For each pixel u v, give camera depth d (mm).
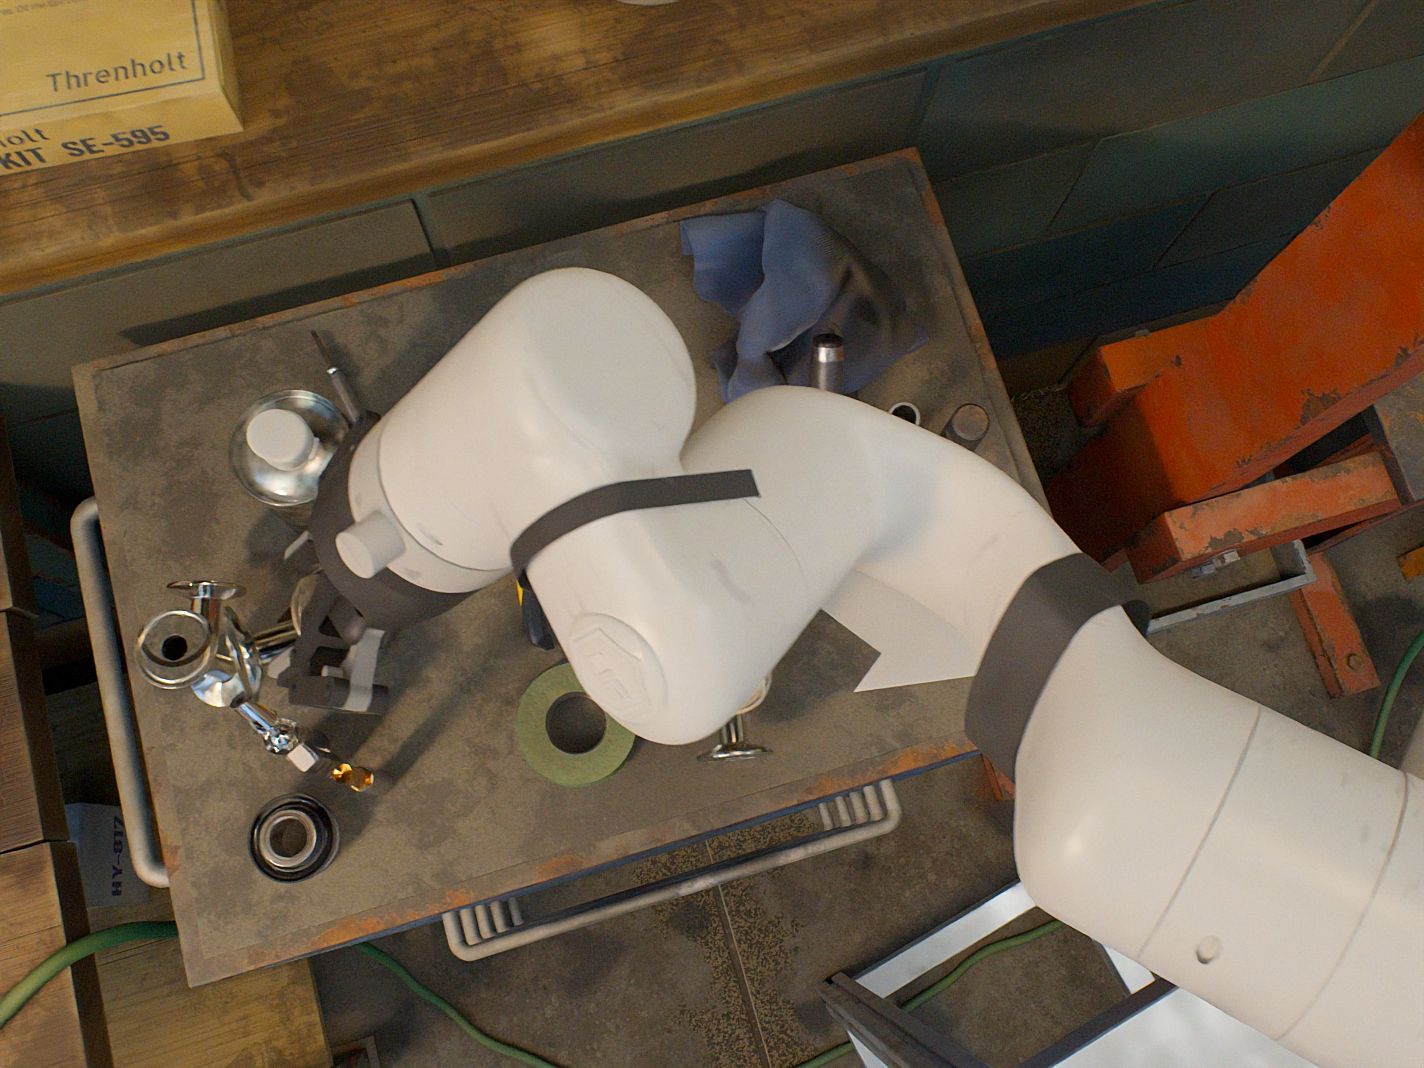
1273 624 1914
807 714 925
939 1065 1063
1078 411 1144
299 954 884
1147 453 1090
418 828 901
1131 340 1070
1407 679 1898
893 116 1051
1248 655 1902
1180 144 1274
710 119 984
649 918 1797
